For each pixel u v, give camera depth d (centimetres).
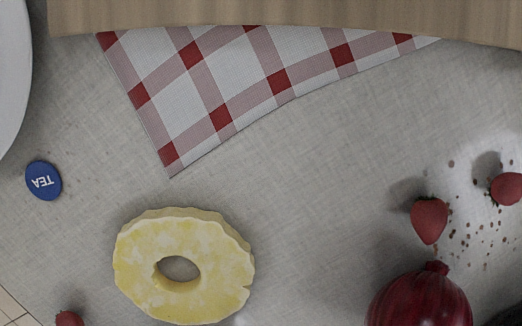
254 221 22.6
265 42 18.3
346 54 18.5
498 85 19.0
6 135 18.6
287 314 25.8
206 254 22.1
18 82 17.5
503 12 15.8
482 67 18.6
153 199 22.0
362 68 18.8
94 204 22.2
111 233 23.0
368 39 18.1
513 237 23.5
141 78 19.0
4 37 16.8
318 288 24.8
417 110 19.8
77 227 22.9
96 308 25.9
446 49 18.3
